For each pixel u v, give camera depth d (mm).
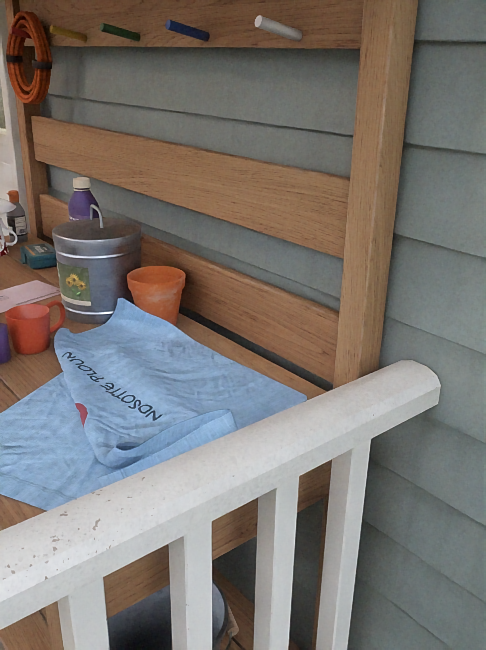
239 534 834
